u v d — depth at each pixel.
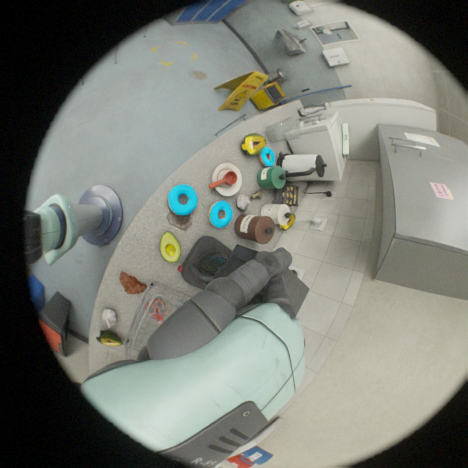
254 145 0.501
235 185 0.518
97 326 0.146
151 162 0.814
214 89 0.943
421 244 0.195
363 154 0.864
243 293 0.063
